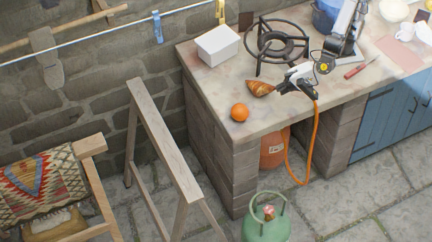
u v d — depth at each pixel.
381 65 2.415
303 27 2.570
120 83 2.537
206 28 2.524
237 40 2.386
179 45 2.510
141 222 2.854
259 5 2.563
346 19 2.028
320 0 2.399
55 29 1.855
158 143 2.275
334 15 2.410
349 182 2.974
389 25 2.576
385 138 2.936
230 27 2.577
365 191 2.936
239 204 2.724
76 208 2.642
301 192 2.946
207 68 2.418
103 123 2.691
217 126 2.414
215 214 2.876
